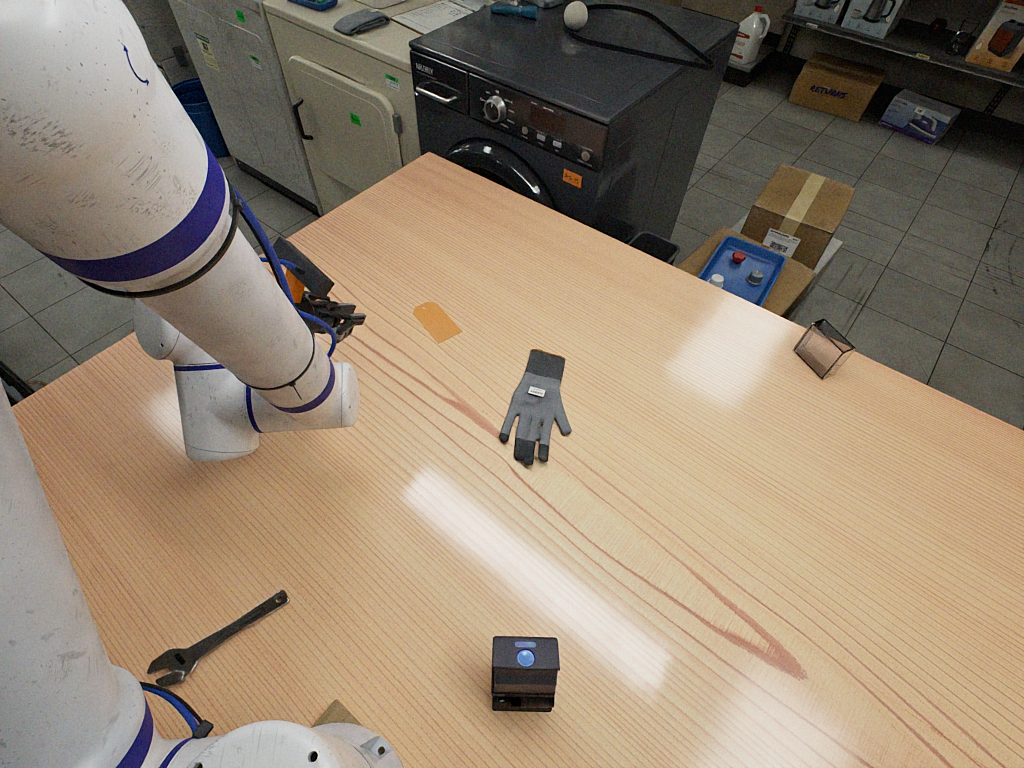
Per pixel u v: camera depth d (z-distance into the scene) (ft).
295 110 6.812
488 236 4.428
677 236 8.605
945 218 9.011
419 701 2.454
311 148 7.386
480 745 2.359
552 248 4.352
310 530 2.922
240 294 1.508
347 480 3.102
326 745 1.548
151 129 0.981
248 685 2.480
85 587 2.725
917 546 2.929
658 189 6.153
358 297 3.983
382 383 3.518
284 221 8.655
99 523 2.925
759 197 5.792
